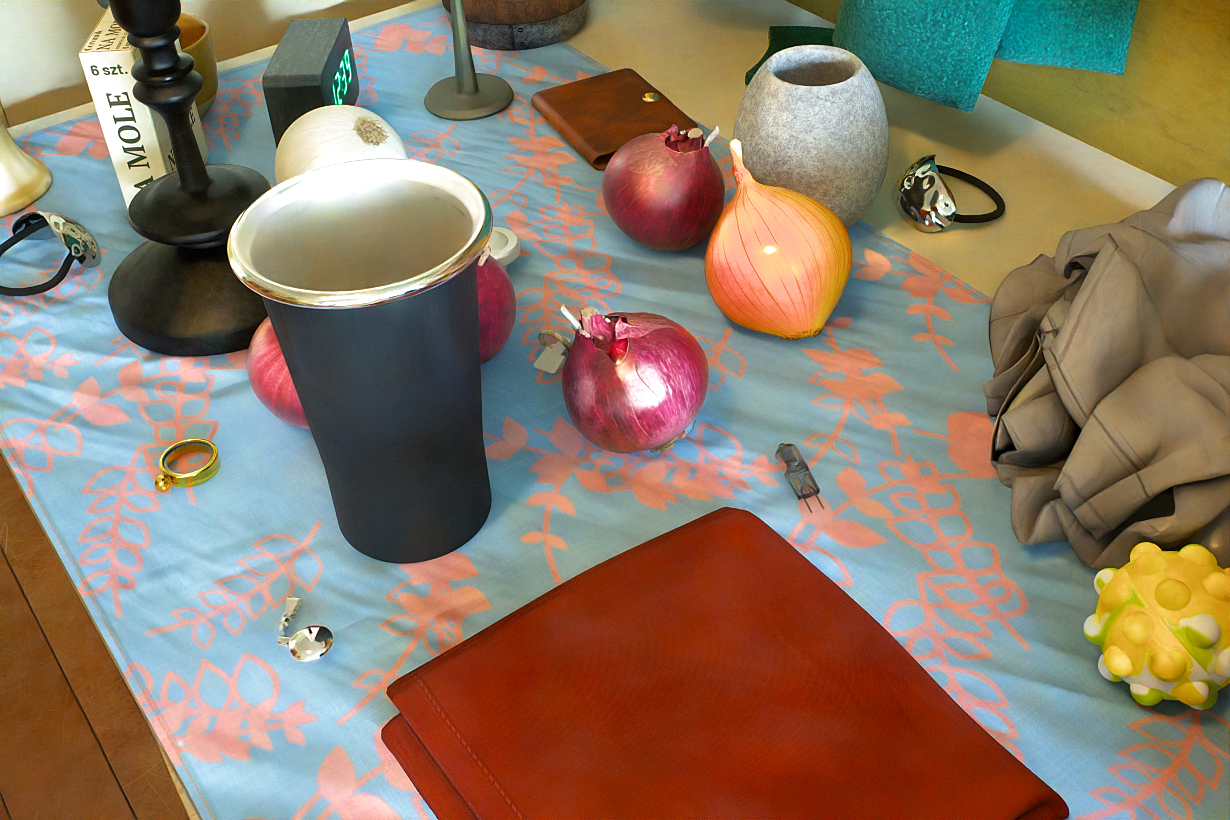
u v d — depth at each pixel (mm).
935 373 742
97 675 1628
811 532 655
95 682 1620
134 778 1513
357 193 616
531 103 1005
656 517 668
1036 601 615
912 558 639
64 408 757
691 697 565
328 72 944
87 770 1524
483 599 632
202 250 791
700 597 607
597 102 974
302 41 965
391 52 1083
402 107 1011
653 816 522
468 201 590
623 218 815
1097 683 578
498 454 709
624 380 660
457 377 595
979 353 754
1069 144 924
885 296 799
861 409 722
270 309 567
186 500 694
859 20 868
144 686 603
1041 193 879
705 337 777
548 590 635
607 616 601
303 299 535
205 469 699
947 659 592
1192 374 612
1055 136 933
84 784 1510
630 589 613
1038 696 575
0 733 1570
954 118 959
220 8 1154
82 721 1577
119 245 883
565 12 1063
